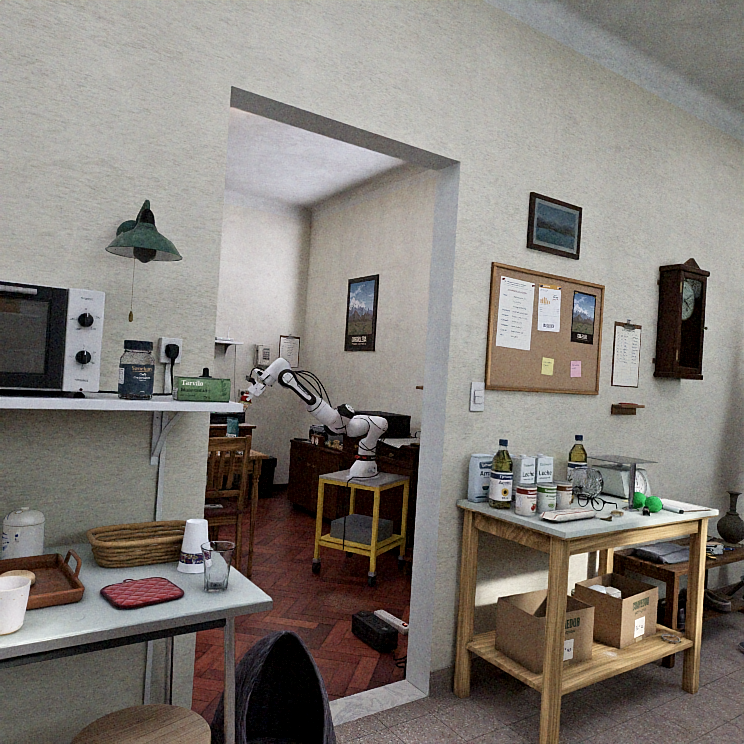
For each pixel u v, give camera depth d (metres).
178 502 1.845
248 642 2.799
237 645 2.762
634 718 2.356
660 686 2.624
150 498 1.798
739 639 3.186
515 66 2.603
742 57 3.027
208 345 1.883
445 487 2.446
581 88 2.852
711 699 2.540
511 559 2.674
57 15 1.627
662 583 3.357
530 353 2.690
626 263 3.089
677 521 2.409
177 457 1.839
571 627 2.288
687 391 3.447
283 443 6.268
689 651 2.588
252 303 6.035
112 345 1.727
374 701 2.361
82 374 1.386
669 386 3.342
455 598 2.494
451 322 2.440
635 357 3.147
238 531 3.425
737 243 3.720
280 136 4.422
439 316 2.498
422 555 2.503
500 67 2.553
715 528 3.666
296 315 6.311
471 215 2.484
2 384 1.298
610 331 3.030
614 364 3.048
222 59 1.883
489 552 2.596
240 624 2.988
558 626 2.064
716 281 3.593
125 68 1.726
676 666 2.826
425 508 2.504
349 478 3.779
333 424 3.594
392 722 2.226
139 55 1.746
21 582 1.167
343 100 2.130
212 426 5.211
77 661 1.699
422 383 4.691
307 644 2.815
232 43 1.900
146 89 1.760
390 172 5.059
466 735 2.174
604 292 2.965
